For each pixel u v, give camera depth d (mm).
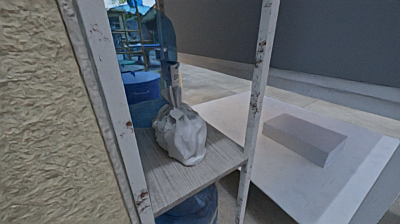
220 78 3883
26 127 155
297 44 445
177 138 394
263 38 326
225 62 722
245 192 521
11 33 130
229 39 659
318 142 962
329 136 1019
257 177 859
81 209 216
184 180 384
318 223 645
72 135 179
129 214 268
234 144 511
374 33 320
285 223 859
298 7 422
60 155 179
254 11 532
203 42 817
